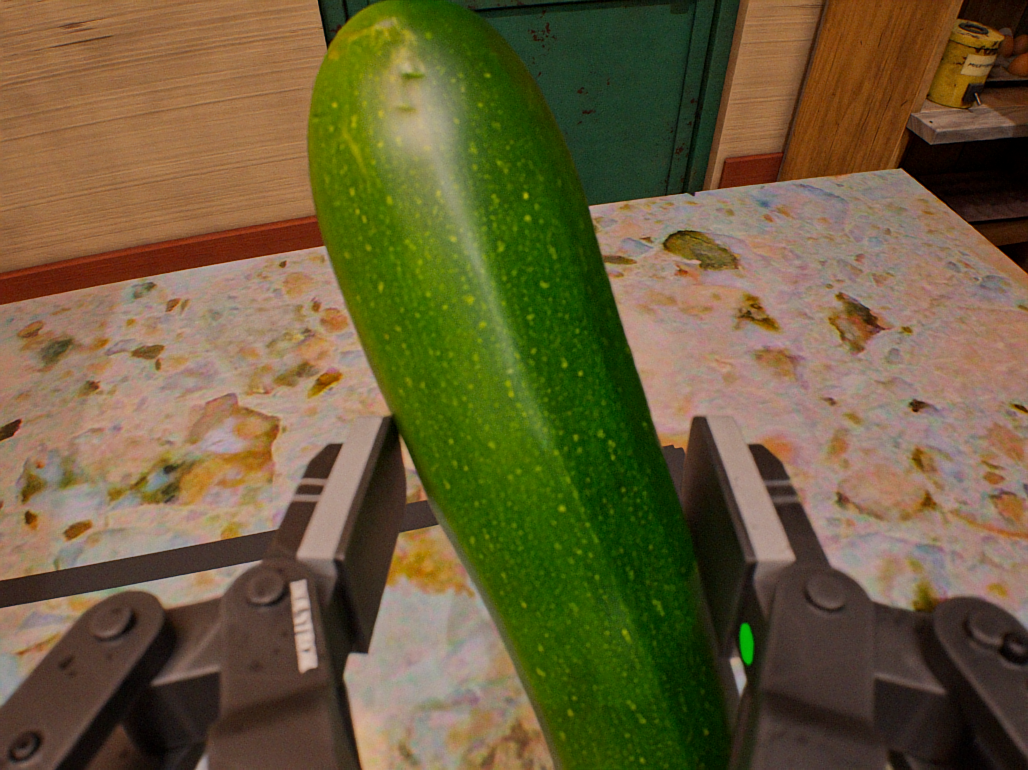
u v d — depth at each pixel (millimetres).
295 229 1270
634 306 649
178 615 82
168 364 601
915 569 450
